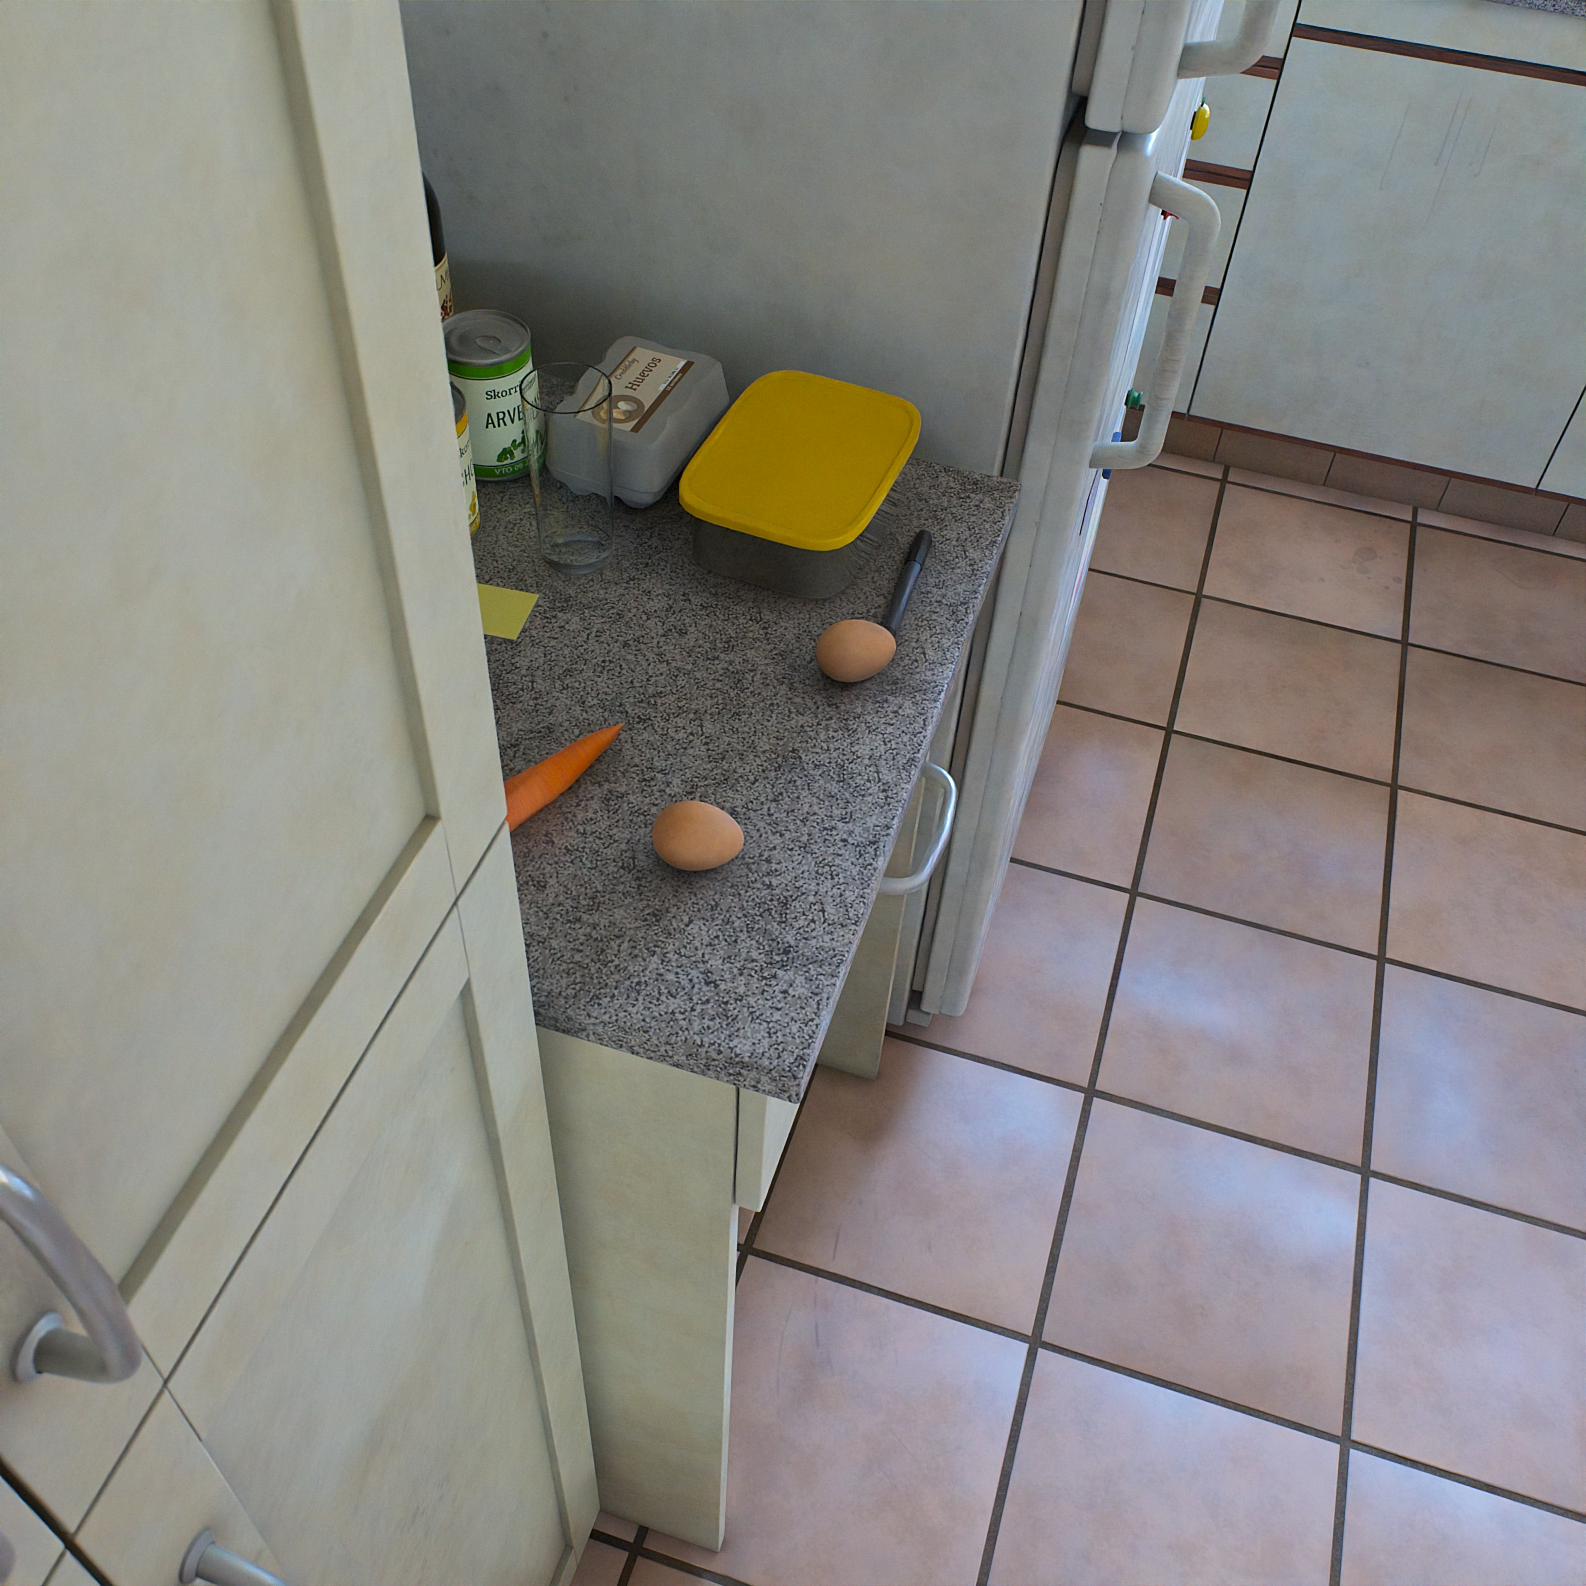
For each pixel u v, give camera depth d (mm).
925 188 1167
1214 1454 1638
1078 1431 1648
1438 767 2343
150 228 401
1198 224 1153
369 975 637
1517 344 2477
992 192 1153
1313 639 2528
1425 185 2352
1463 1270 1793
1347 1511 1606
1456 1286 1779
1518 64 2201
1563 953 2114
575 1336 1180
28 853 419
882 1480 1604
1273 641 2520
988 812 1622
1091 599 2569
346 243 478
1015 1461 1624
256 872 541
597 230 1278
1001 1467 1619
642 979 918
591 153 1231
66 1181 477
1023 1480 1611
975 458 1321
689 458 1228
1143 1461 1630
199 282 426
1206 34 1375
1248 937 2107
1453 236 2392
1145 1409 1667
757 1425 1636
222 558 471
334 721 568
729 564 1179
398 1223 768
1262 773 2317
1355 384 2607
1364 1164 1882
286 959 580
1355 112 2310
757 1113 929
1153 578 2614
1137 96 1074
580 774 1014
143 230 399
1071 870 2172
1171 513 2738
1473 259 2406
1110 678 2442
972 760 1576
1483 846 2239
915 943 1817
